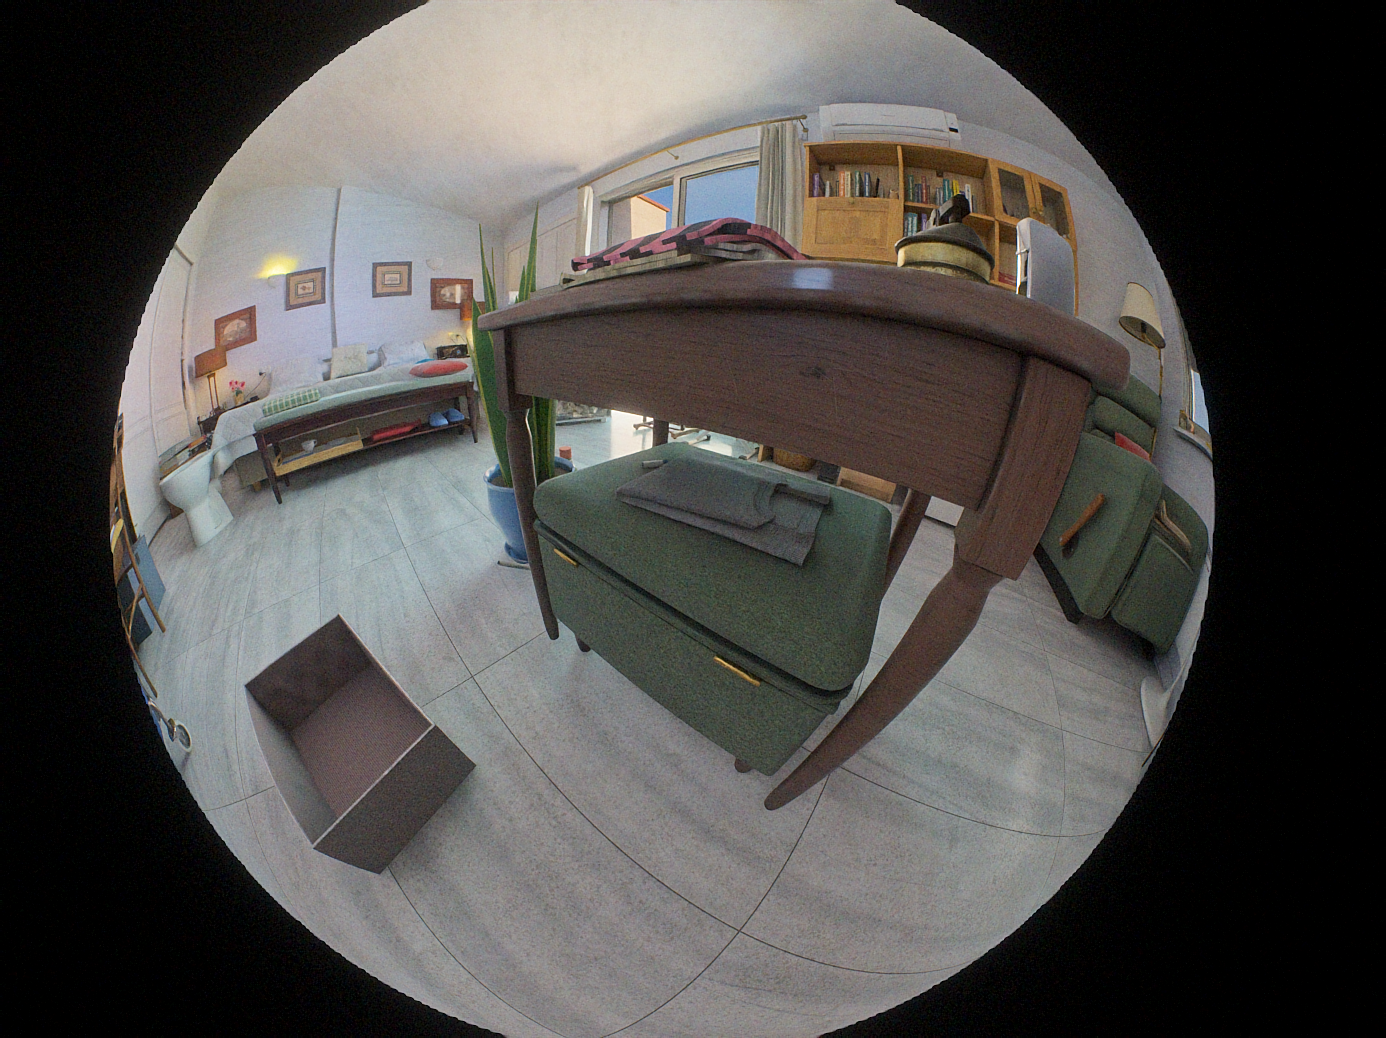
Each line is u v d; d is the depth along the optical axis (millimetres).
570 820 314
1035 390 82
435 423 1624
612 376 260
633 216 2583
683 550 302
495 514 735
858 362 143
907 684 164
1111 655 341
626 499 382
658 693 394
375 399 1264
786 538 316
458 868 212
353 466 1442
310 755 252
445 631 588
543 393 336
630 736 444
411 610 621
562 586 469
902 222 944
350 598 607
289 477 1268
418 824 241
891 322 124
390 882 148
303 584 600
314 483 1208
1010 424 99
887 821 281
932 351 116
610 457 1665
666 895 229
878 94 623
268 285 1310
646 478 411
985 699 426
